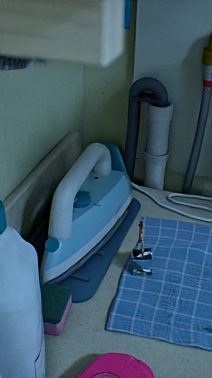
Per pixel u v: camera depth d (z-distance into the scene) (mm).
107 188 810
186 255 781
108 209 792
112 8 125
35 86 774
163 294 707
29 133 785
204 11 819
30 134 790
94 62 131
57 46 132
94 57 130
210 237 827
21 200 760
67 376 586
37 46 134
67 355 613
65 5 125
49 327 630
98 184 821
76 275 730
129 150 963
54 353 615
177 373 593
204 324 660
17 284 435
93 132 1033
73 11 125
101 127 1020
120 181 835
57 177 891
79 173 726
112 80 957
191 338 635
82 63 132
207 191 1012
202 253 781
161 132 913
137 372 560
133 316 669
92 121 1020
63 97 895
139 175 1049
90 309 681
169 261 771
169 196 928
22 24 132
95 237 767
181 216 881
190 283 727
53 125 875
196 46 853
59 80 862
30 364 475
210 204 916
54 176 876
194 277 740
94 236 764
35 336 466
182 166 985
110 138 1026
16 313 431
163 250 793
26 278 444
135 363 571
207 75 840
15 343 451
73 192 701
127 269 752
